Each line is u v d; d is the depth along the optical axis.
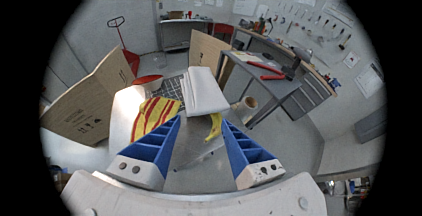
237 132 0.081
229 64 0.774
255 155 0.064
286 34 1.098
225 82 0.914
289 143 1.054
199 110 0.239
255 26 1.260
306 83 0.872
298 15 0.660
